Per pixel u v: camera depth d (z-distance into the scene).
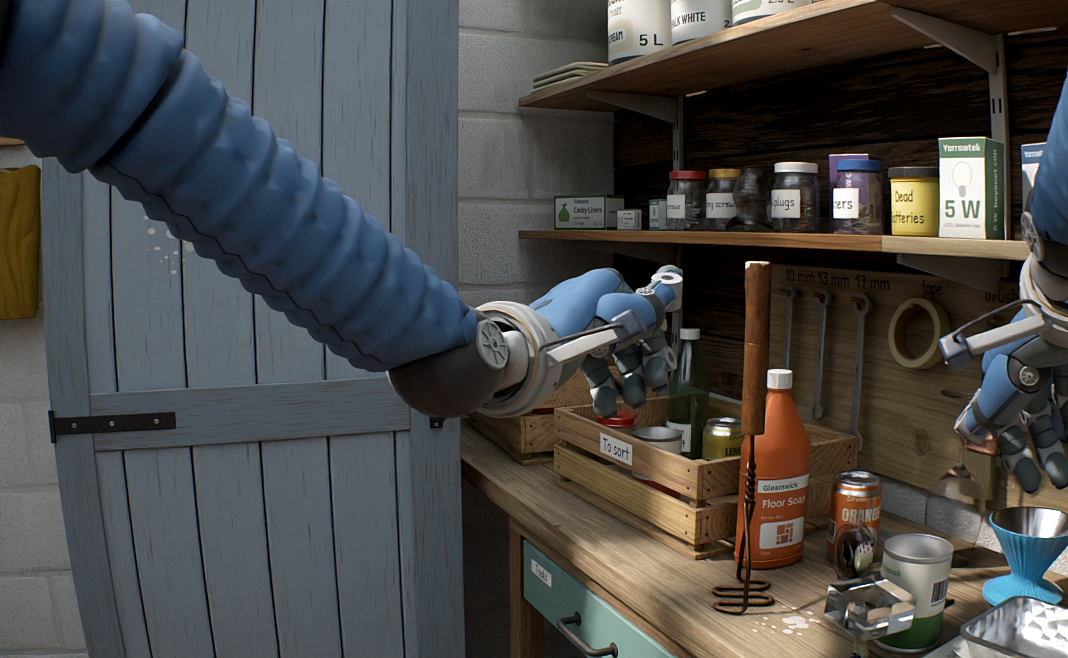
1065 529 0.854
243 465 1.301
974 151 0.876
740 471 1.059
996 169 0.886
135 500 1.238
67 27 0.340
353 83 1.309
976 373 1.092
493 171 1.944
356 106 1.315
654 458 1.161
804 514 1.059
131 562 1.241
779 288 1.422
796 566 1.051
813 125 1.403
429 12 1.337
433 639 1.449
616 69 1.509
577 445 1.361
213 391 1.266
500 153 1.946
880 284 1.262
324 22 1.290
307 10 1.268
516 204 1.977
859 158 1.164
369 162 1.333
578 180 2.028
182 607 1.280
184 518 1.271
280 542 1.336
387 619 1.420
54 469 1.622
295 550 1.347
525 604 1.431
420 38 1.336
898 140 1.251
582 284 0.751
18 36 0.324
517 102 1.949
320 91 1.292
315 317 0.501
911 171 0.976
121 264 1.200
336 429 1.348
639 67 1.438
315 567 1.363
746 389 0.938
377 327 0.519
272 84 1.261
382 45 1.320
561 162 2.007
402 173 1.357
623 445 1.232
